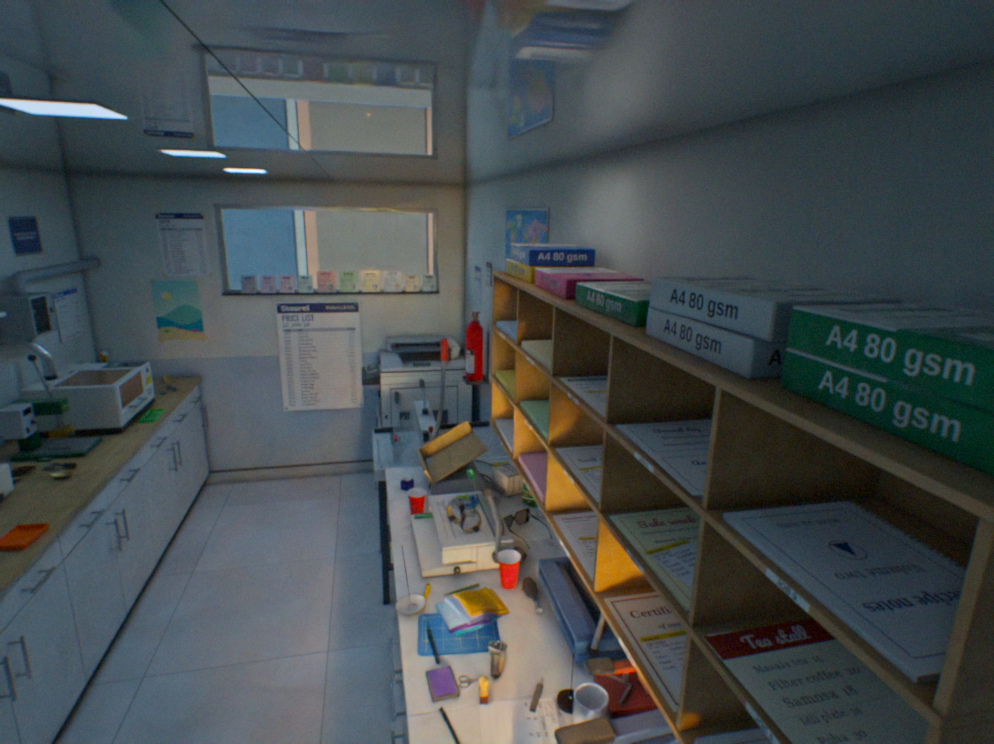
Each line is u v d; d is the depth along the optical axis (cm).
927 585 66.3
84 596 249.9
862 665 81.2
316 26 62.7
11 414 272.1
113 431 315.8
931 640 57.8
